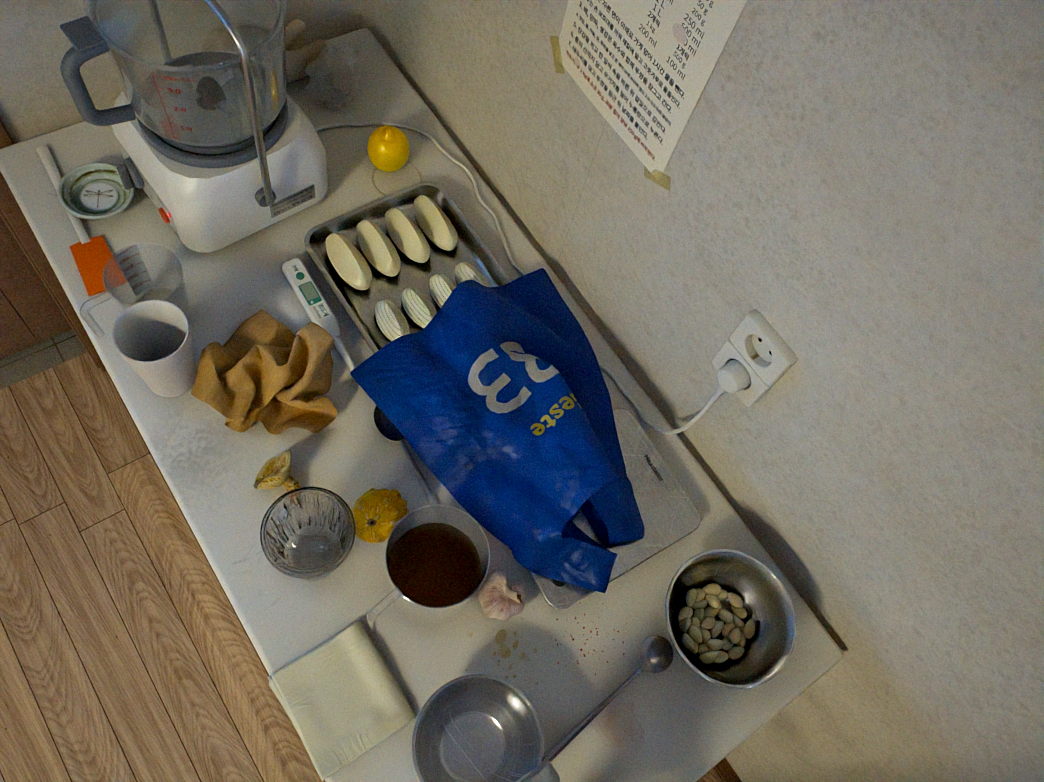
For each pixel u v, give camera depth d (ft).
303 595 3.262
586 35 3.129
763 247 2.862
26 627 5.198
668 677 3.344
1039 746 2.848
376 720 3.075
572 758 3.158
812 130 2.461
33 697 5.039
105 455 5.736
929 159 2.186
